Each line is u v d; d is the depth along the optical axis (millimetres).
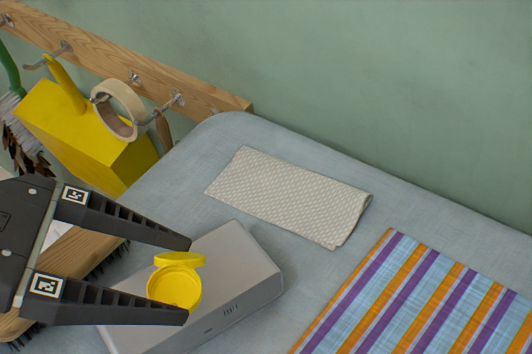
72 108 1104
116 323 442
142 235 524
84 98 1109
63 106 1111
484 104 609
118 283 579
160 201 693
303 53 718
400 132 706
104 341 548
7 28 1111
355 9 629
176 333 542
